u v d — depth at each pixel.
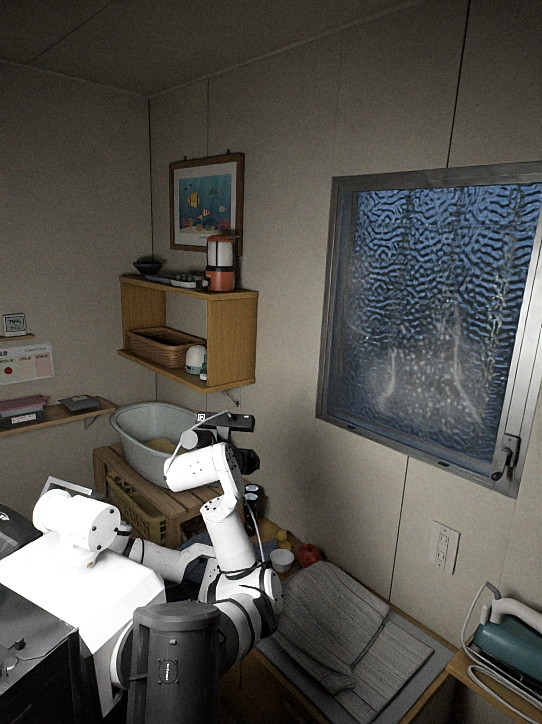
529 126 0.906
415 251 1.134
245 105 1.471
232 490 0.838
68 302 1.832
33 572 0.696
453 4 0.975
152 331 1.972
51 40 1.344
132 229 1.940
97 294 1.903
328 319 1.363
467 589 1.155
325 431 1.430
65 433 1.944
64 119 1.679
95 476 1.971
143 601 0.672
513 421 1.016
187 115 1.698
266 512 1.711
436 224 1.145
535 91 0.890
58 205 1.729
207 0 1.072
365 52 1.139
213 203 1.649
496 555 1.087
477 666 0.981
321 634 1.184
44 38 1.333
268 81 1.385
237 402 1.729
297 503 1.576
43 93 1.618
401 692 1.066
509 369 1.073
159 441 1.972
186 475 0.844
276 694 1.120
